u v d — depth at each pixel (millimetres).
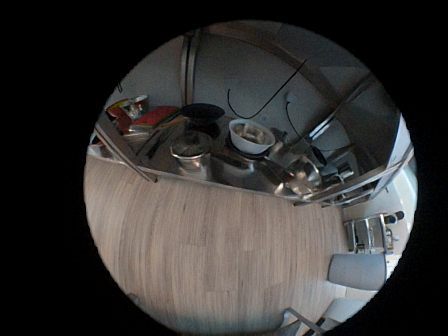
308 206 822
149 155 216
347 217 1396
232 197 529
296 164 429
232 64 229
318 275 485
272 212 602
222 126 483
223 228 429
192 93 340
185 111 343
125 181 224
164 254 228
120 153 96
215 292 233
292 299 304
